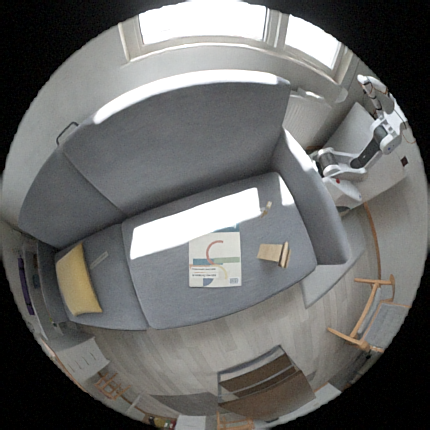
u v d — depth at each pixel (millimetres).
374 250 882
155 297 471
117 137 293
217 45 213
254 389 415
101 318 406
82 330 620
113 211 578
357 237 945
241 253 525
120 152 342
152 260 517
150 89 221
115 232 554
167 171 511
